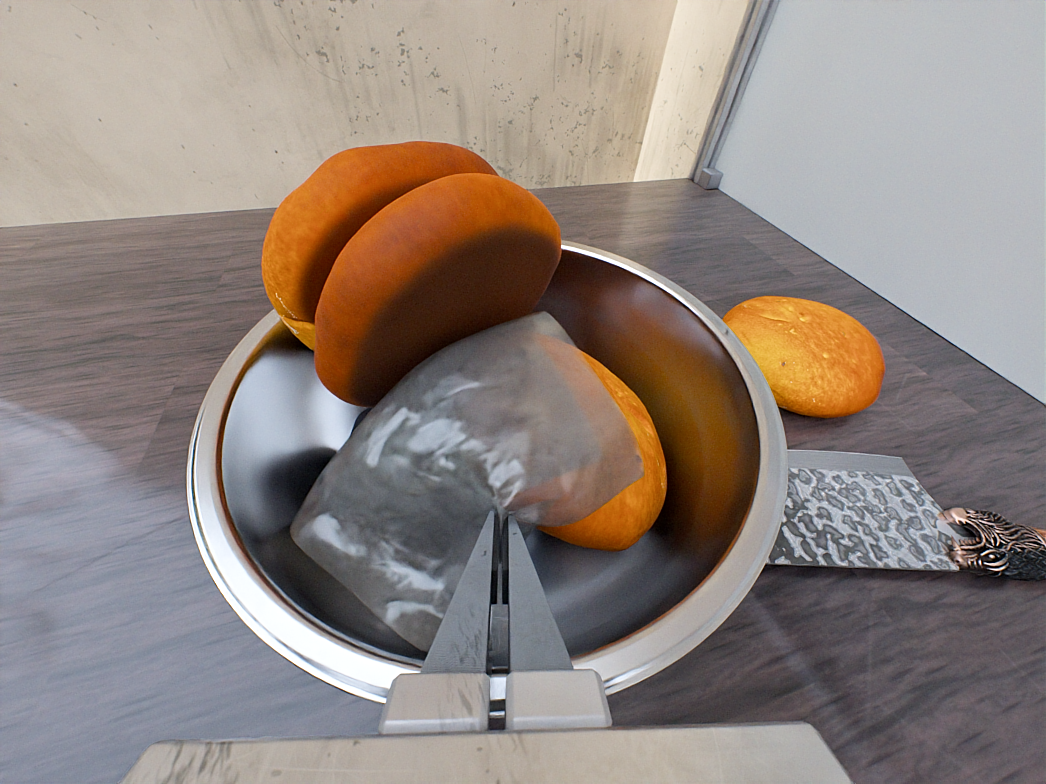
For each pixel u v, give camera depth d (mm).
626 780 56
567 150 997
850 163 486
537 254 190
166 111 735
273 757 57
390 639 152
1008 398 369
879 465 293
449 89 832
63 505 262
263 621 123
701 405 245
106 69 674
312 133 822
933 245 422
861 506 269
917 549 251
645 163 1043
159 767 55
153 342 371
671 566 185
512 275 192
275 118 787
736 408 212
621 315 302
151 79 698
